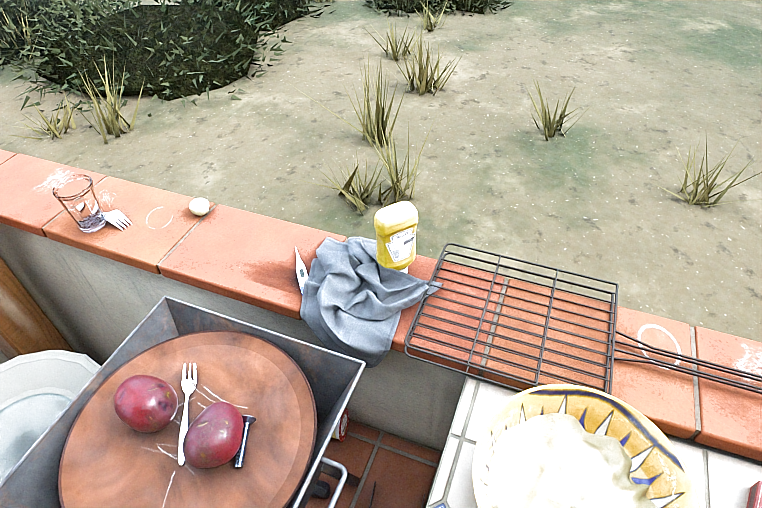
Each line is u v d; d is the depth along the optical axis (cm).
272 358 73.8
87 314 128.6
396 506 95.7
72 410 67.0
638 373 73.0
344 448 104.3
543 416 67.0
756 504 59.5
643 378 72.3
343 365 72.3
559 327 79.4
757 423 66.6
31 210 104.4
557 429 66.3
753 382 71.1
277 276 88.9
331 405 75.7
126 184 110.2
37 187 110.4
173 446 64.3
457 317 81.4
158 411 62.7
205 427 59.0
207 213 102.6
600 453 63.7
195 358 74.2
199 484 60.8
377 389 95.7
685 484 55.9
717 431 66.0
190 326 80.8
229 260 92.1
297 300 84.8
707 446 68.7
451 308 82.8
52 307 135.9
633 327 79.0
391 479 99.5
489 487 61.1
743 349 75.3
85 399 68.7
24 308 118.2
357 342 79.0
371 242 91.5
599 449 64.2
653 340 77.1
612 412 64.0
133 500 59.3
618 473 62.2
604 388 71.1
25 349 121.0
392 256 82.6
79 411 67.8
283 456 63.3
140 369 72.8
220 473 61.7
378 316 80.0
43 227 100.7
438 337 78.7
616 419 64.0
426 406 93.1
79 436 64.9
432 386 87.4
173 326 81.7
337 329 80.3
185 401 68.1
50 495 63.6
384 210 79.1
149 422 62.1
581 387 64.6
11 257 122.6
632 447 63.1
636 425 62.2
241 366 73.1
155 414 62.4
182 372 72.5
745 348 75.5
